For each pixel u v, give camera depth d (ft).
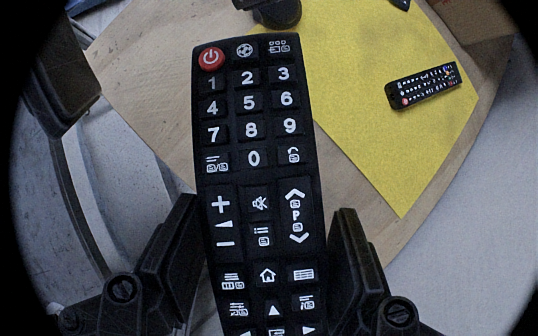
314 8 1.027
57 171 0.976
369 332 0.171
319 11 1.033
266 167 0.282
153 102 0.972
